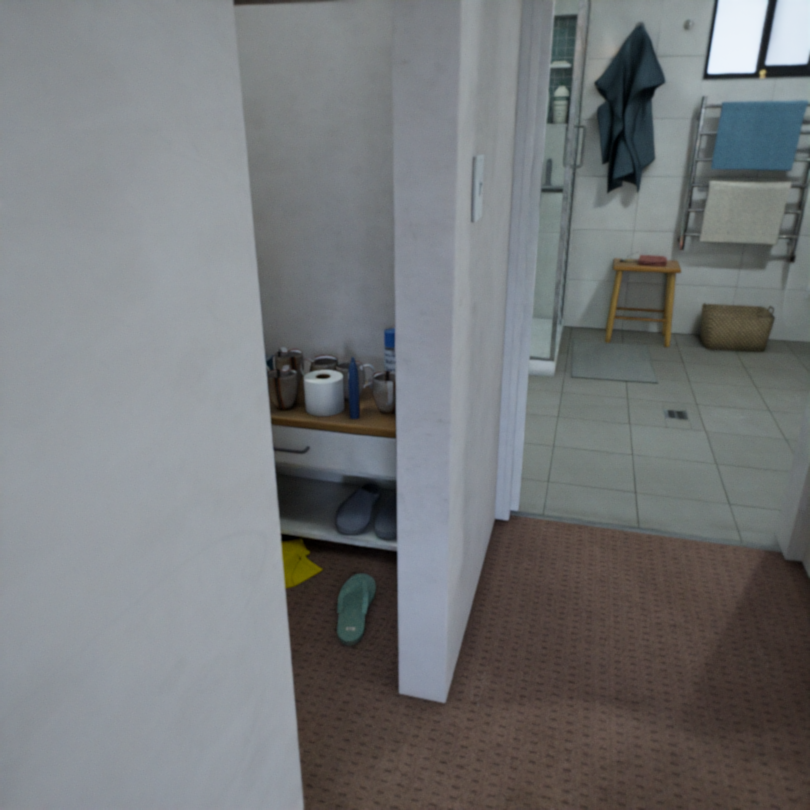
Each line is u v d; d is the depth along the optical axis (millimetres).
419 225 1156
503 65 1473
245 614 503
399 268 1193
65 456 308
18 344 277
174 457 393
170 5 351
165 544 393
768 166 3620
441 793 1338
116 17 314
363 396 2053
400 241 1175
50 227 287
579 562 2027
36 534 296
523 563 2024
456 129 1084
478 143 1267
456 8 1021
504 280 1872
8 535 281
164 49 350
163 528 389
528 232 1930
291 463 1957
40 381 290
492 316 1699
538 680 1603
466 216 1220
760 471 2543
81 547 324
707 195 3776
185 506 409
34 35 271
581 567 2005
